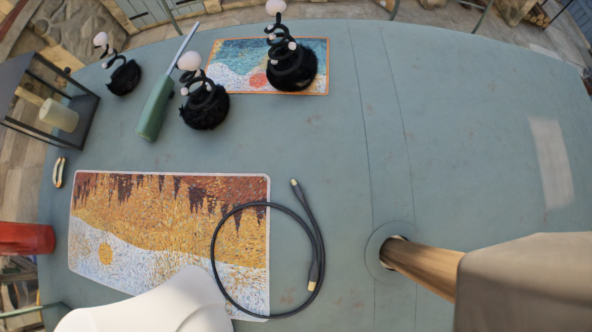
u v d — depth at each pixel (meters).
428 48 0.364
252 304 0.267
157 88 0.314
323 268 0.274
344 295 0.268
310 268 0.279
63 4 0.720
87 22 0.965
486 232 0.276
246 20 1.353
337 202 0.300
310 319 0.261
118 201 0.310
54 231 0.298
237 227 0.295
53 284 0.266
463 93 0.337
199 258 0.285
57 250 0.287
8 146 1.265
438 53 0.361
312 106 0.338
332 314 0.261
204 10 1.368
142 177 0.319
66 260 0.282
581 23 1.309
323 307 0.265
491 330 0.058
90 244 0.291
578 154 0.295
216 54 0.373
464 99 0.334
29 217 1.045
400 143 0.318
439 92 0.339
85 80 0.392
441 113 0.328
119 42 1.337
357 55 0.361
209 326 0.206
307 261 0.282
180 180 0.315
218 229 0.291
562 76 0.351
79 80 0.395
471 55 0.360
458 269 0.094
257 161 0.319
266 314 0.263
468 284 0.082
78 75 0.401
